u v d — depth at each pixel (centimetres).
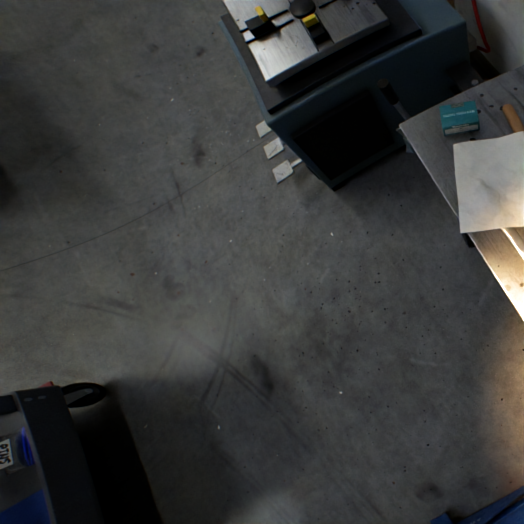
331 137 127.1
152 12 186.8
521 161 72.8
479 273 157.9
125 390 144.2
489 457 143.2
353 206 163.1
